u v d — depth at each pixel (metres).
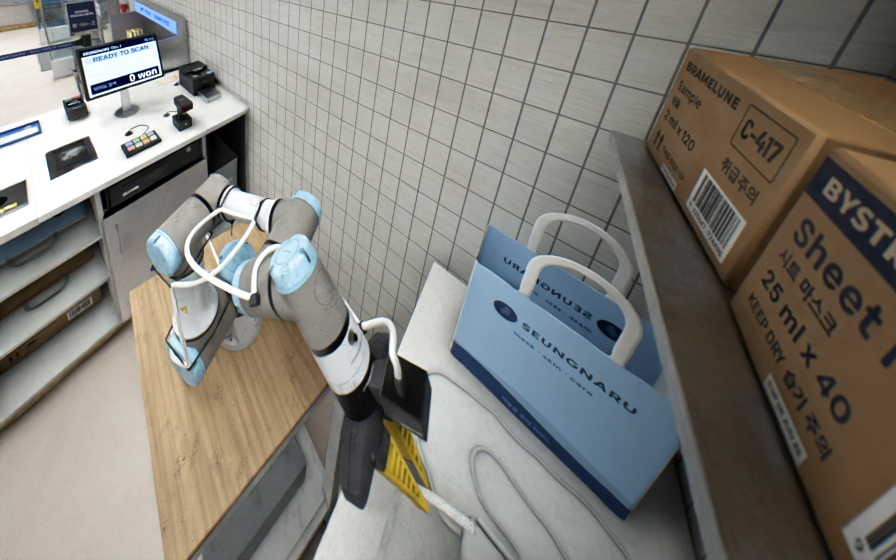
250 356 0.638
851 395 0.161
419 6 0.797
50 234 1.098
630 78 0.538
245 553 0.741
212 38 1.706
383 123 0.946
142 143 1.225
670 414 0.403
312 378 0.608
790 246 0.219
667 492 0.488
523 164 0.684
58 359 1.127
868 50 0.381
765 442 0.186
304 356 0.640
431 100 0.817
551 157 0.643
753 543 0.154
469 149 0.766
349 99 1.033
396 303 1.037
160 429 0.541
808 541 0.155
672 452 0.407
